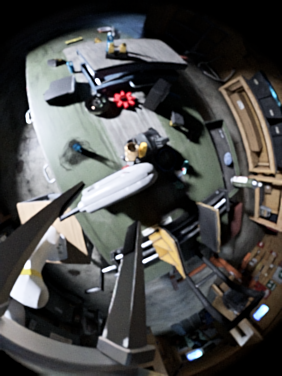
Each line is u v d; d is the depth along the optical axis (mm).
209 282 1575
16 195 794
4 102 490
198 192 446
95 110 303
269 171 771
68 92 255
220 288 1660
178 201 437
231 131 1016
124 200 404
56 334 353
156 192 415
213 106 915
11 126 631
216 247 328
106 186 214
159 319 1670
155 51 177
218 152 482
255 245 1877
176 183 397
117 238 428
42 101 274
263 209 1055
